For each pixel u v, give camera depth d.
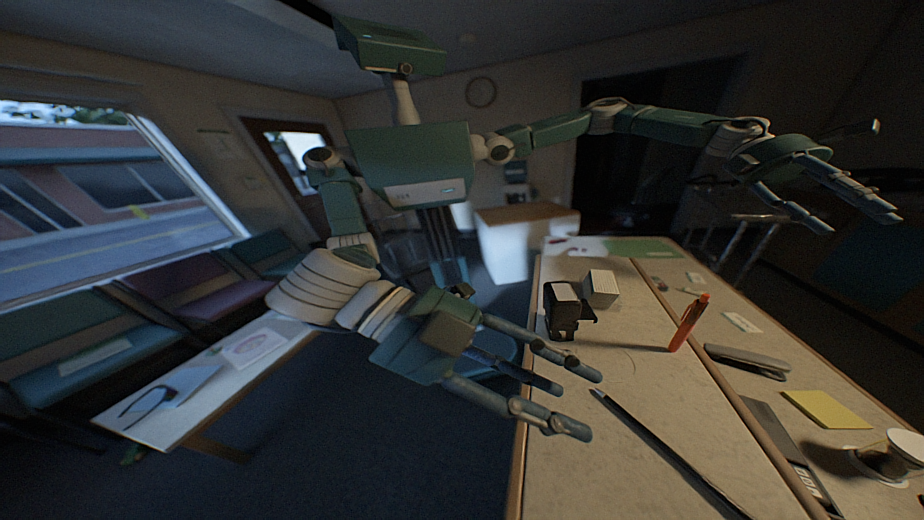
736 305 0.758
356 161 0.552
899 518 0.333
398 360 0.174
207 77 1.793
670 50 1.876
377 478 0.890
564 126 0.613
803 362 0.559
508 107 2.404
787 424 0.448
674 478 0.206
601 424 0.251
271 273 1.953
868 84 1.660
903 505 0.343
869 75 1.656
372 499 0.836
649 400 0.268
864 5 1.535
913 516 0.333
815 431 0.434
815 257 1.545
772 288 1.681
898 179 1.365
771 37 1.710
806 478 0.358
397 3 1.231
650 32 1.845
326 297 0.189
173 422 0.837
